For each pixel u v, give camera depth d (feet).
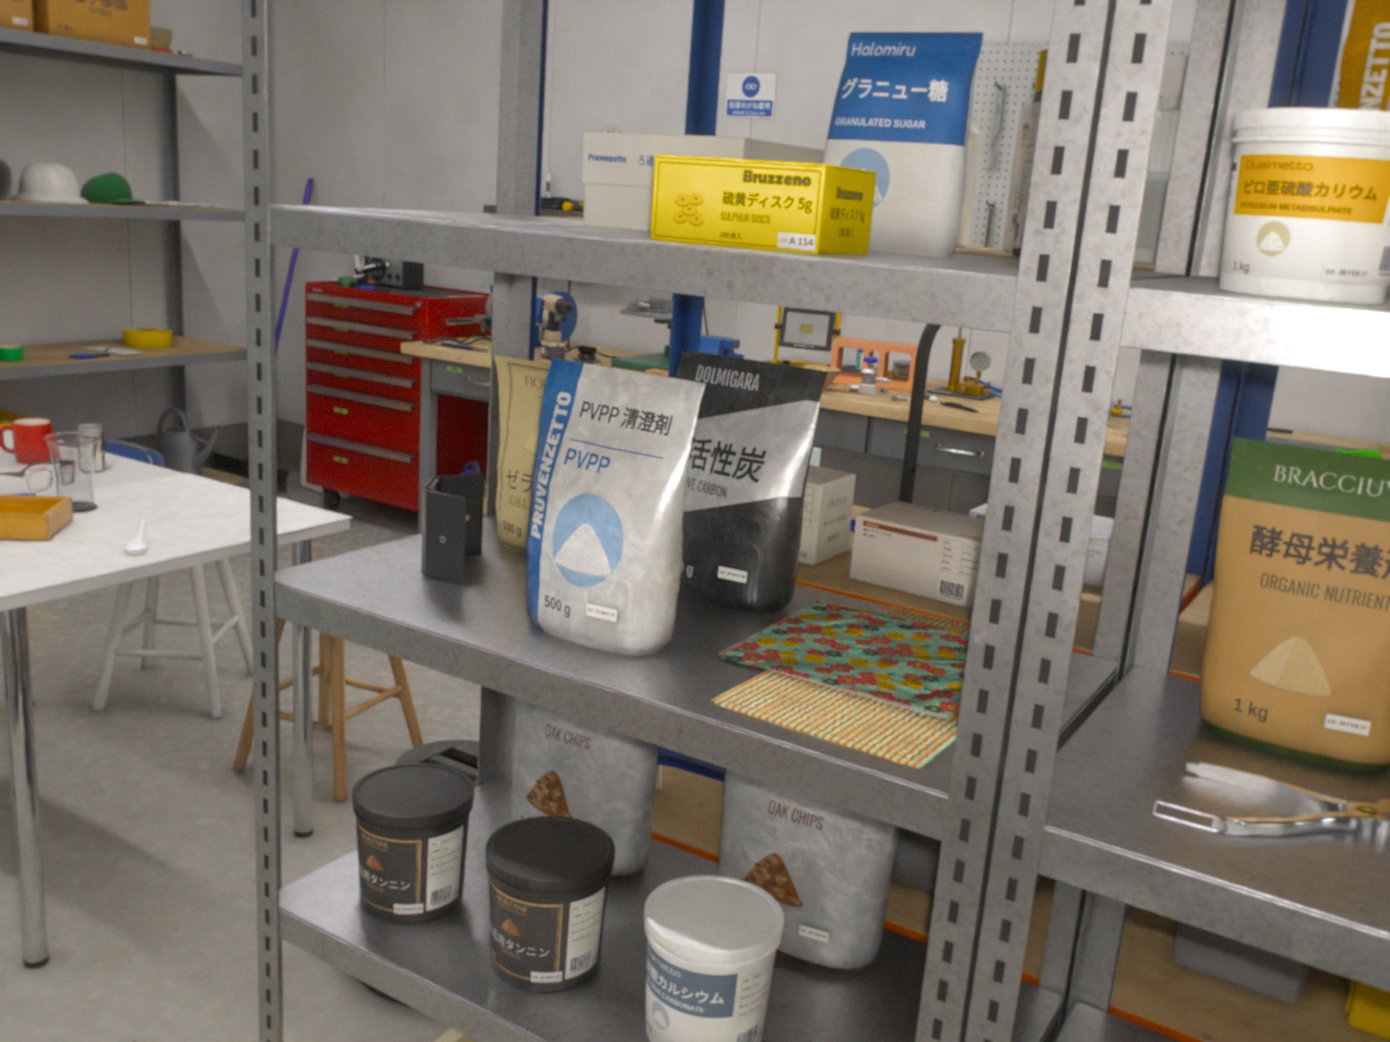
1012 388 3.204
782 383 4.879
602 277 3.826
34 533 7.706
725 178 3.747
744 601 4.929
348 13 18.270
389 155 18.332
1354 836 3.450
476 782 7.542
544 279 17.230
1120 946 5.435
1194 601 5.554
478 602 4.840
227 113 18.831
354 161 18.720
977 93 13.585
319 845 9.180
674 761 6.374
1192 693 4.436
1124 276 3.011
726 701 4.039
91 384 17.813
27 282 16.751
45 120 16.538
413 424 16.705
